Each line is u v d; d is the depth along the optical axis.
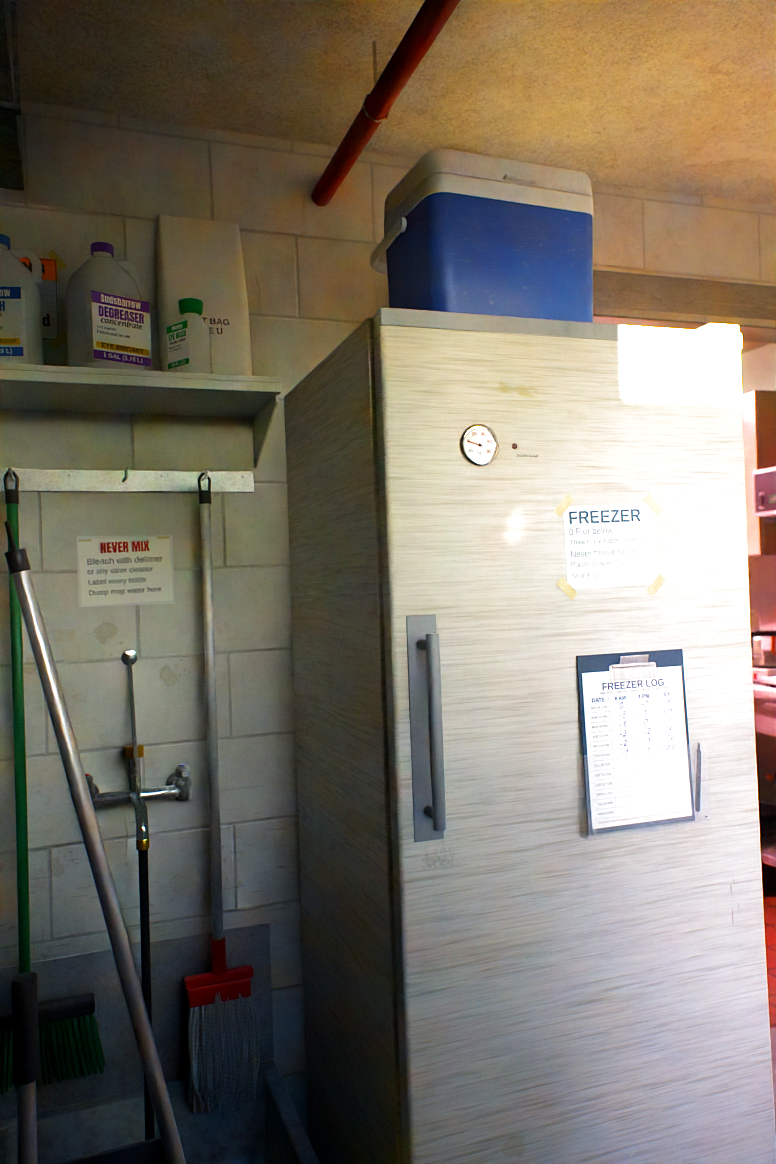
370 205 2.297
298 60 1.903
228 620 2.152
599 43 1.885
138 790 1.872
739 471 1.759
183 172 2.140
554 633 1.613
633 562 1.672
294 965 2.188
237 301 2.109
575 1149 1.604
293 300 2.223
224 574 2.151
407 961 1.506
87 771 2.038
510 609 1.585
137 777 1.936
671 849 1.687
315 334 2.240
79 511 2.044
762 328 2.709
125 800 1.980
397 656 1.512
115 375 1.799
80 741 2.034
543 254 1.753
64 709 1.238
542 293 1.752
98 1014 2.032
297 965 2.191
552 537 1.616
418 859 1.516
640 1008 1.656
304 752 2.090
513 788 1.579
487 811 1.561
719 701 1.731
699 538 1.724
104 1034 2.036
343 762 1.793
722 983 1.718
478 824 1.555
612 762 1.632
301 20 1.773
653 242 2.585
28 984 1.088
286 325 2.216
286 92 2.020
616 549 1.660
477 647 1.562
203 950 2.112
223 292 2.102
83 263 2.059
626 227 2.555
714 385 1.743
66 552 2.032
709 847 1.716
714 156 2.405
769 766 4.412
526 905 1.583
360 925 1.718
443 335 1.552
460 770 1.546
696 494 1.724
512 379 1.596
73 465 2.041
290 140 2.230
